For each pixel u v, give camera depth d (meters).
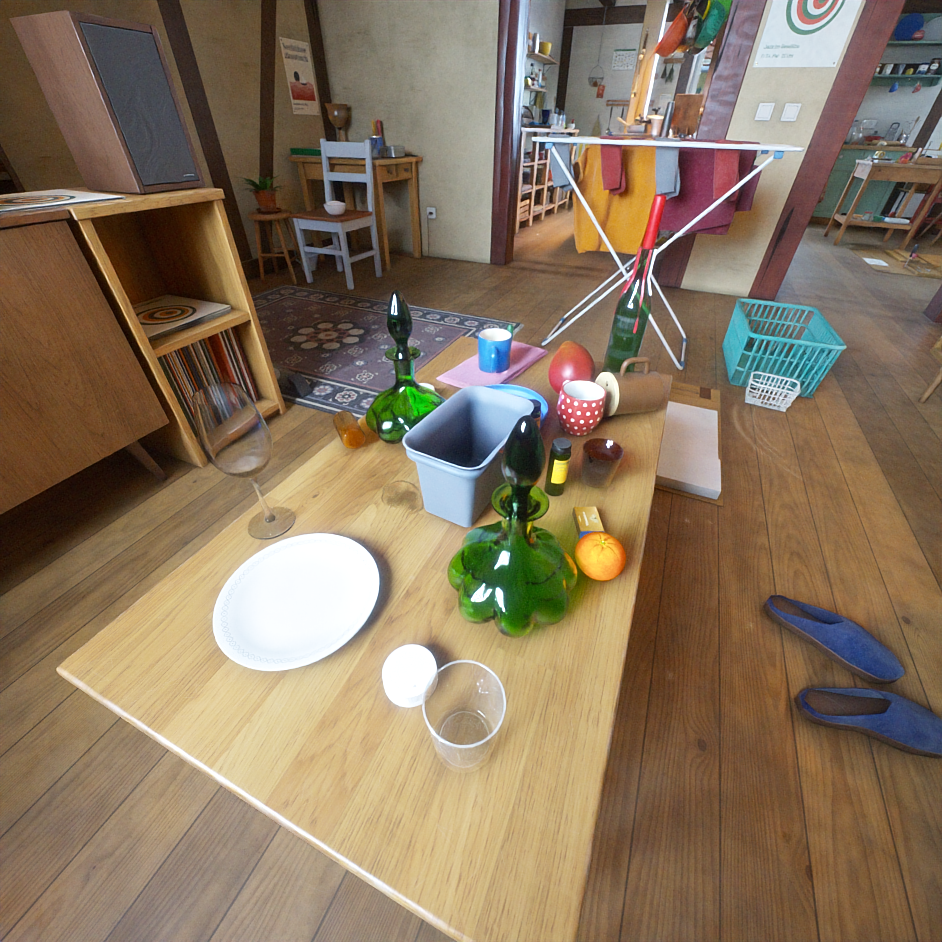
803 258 4.126
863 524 1.302
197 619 0.526
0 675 0.902
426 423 0.631
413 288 3.109
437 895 0.339
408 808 0.383
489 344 0.980
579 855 0.360
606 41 5.879
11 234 0.887
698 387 1.971
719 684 0.917
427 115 3.241
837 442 1.649
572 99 6.395
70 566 1.129
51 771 0.770
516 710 0.450
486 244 3.629
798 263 3.958
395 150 3.166
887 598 1.094
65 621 1.005
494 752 0.419
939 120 5.095
